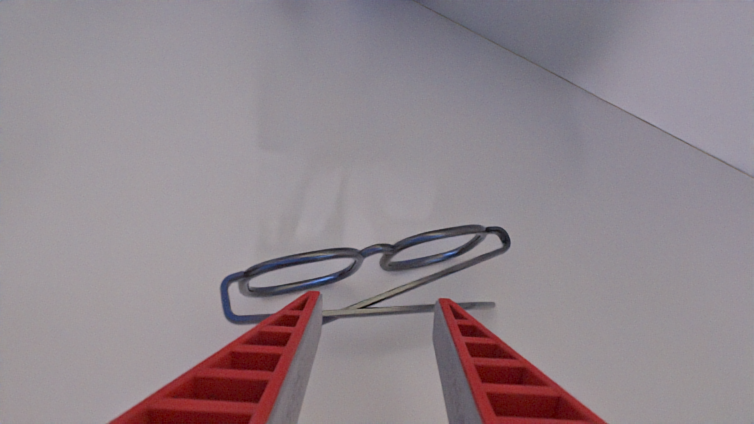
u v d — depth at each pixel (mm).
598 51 411
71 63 319
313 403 167
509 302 218
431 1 540
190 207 232
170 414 81
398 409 170
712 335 224
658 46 373
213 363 98
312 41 416
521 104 387
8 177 227
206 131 284
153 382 163
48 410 151
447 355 118
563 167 320
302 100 332
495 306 215
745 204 323
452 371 110
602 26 401
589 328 214
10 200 216
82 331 173
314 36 425
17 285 183
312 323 126
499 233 209
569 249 255
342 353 184
